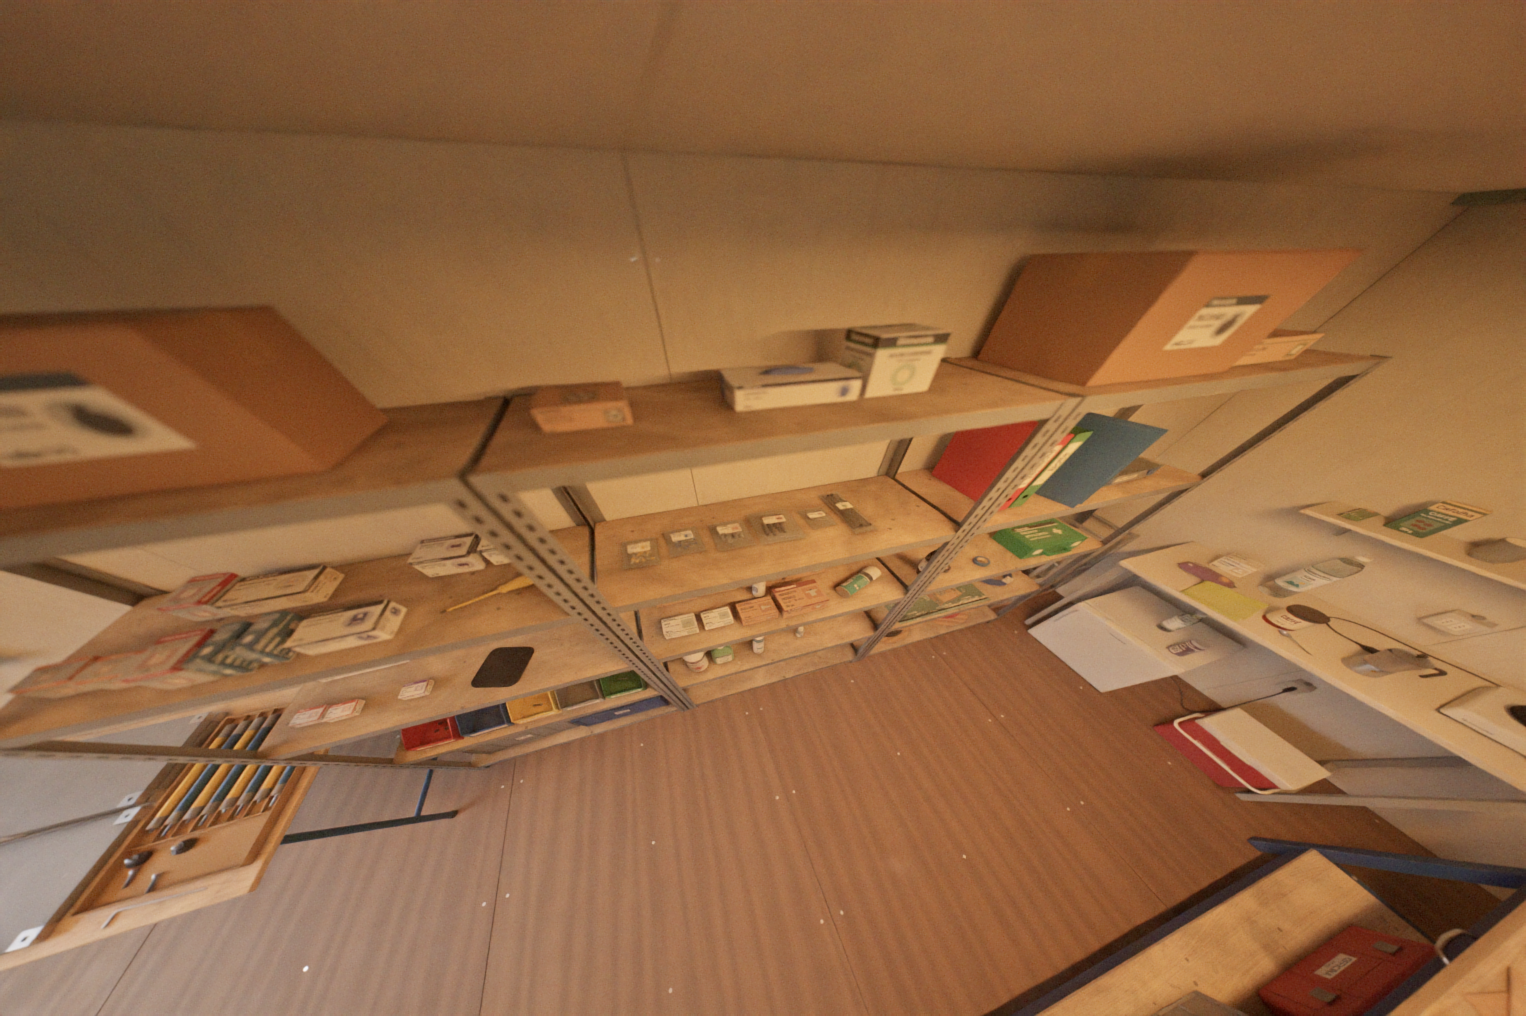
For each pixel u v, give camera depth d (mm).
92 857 909
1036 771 1612
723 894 1311
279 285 491
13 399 317
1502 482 1062
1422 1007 662
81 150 375
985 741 1715
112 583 768
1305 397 1327
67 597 770
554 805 1533
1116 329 622
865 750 1690
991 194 642
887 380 636
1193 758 1620
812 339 769
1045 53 267
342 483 418
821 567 902
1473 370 1051
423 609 775
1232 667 1750
